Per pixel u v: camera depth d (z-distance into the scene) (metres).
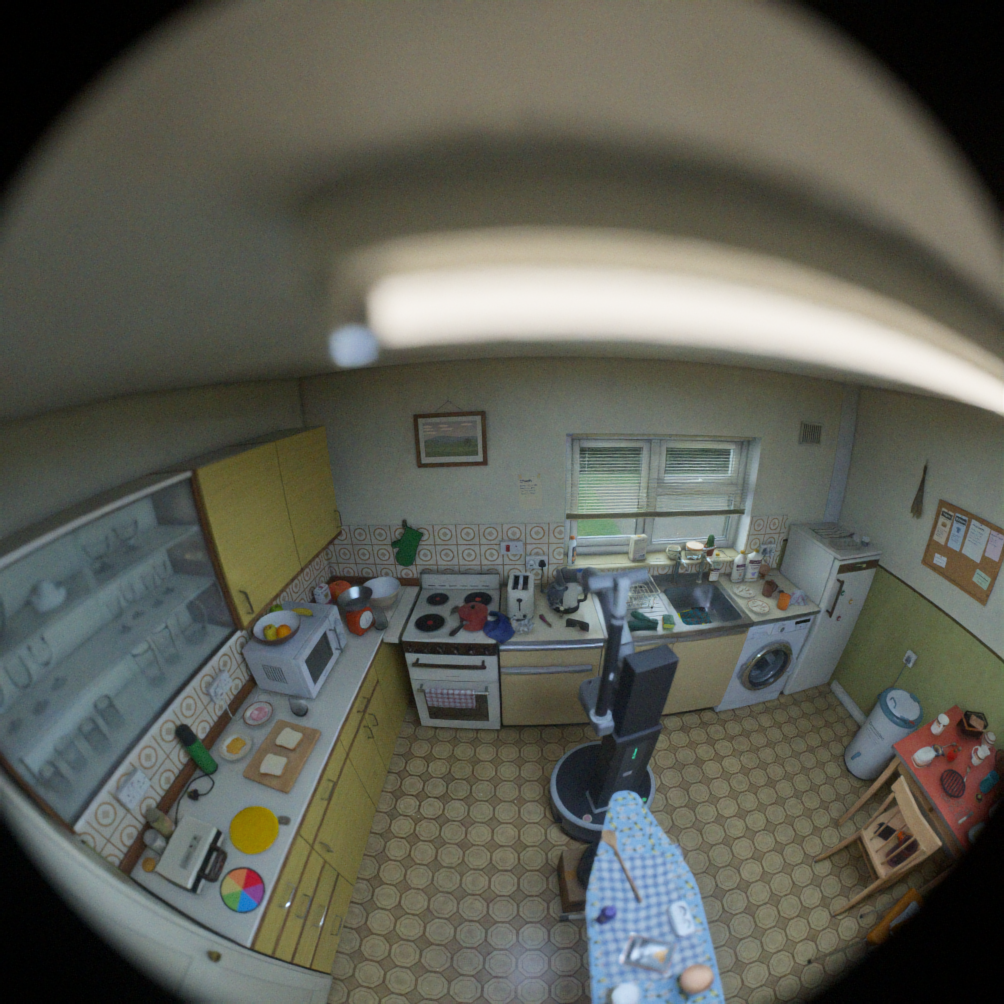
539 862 1.410
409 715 2.467
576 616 2.164
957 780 0.534
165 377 0.769
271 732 1.287
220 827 0.816
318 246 0.167
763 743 1.865
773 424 2.084
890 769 0.906
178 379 0.892
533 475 2.291
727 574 2.451
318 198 0.156
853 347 0.179
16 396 0.300
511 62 0.075
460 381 2.126
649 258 0.176
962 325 0.136
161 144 0.068
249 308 0.372
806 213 0.139
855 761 1.349
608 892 0.729
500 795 1.842
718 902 0.982
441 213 0.160
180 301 0.268
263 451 1.402
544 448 2.233
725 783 1.670
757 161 0.111
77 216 0.076
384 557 2.521
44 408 0.520
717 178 0.139
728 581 2.360
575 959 0.869
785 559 2.320
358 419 2.223
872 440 1.848
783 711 2.066
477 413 2.163
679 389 2.067
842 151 0.075
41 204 0.050
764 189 0.135
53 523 0.537
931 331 0.151
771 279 0.171
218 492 1.126
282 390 1.972
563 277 0.396
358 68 0.070
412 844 1.514
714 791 1.639
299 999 0.475
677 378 2.046
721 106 0.080
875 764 1.207
